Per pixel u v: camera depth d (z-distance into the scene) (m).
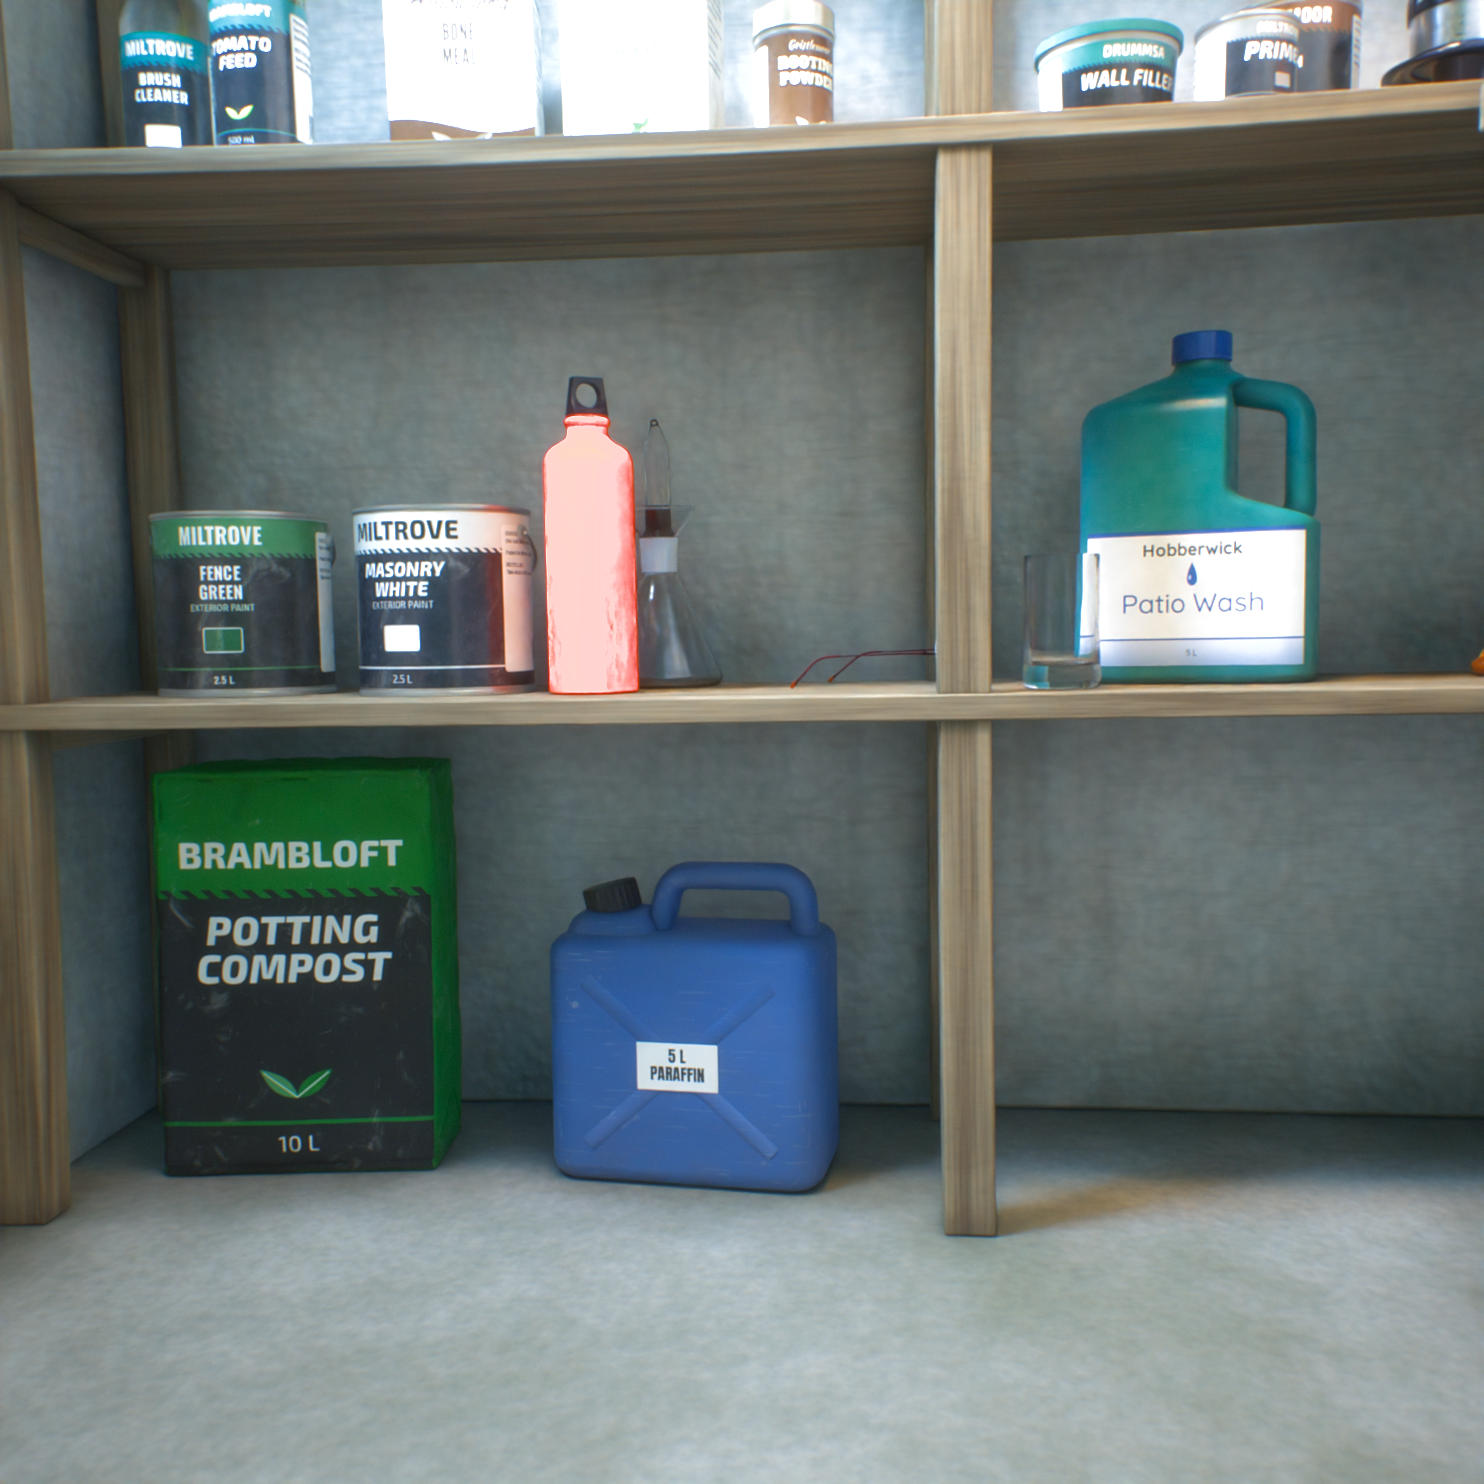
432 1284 1.109
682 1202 1.251
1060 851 1.450
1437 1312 1.048
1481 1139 1.383
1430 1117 1.442
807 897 1.285
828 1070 1.290
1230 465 1.211
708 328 1.444
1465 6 1.155
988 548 1.134
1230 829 1.434
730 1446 0.887
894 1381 0.957
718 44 1.291
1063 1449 0.880
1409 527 1.400
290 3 1.250
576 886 1.495
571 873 1.494
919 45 1.409
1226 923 1.441
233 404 1.490
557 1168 1.334
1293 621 1.195
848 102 1.418
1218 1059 1.451
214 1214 1.252
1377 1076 1.439
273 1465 0.881
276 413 1.487
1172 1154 1.347
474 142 1.143
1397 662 1.410
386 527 1.242
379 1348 1.015
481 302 1.462
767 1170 1.259
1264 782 1.428
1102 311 1.411
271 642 1.300
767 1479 0.853
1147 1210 1.222
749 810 1.474
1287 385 1.234
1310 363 1.398
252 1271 1.140
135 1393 0.968
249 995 1.322
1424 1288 1.084
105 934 1.434
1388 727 1.415
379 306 1.471
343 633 1.497
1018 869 1.454
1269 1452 0.877
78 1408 0.953
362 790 1.315
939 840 1.156
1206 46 1.147
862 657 1.453
